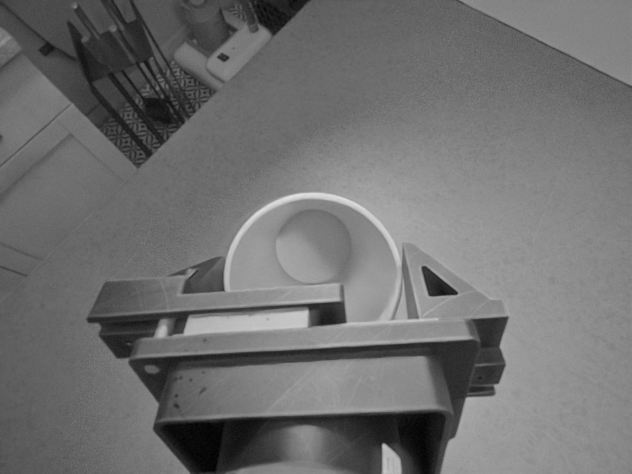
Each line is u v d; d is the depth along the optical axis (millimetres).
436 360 121
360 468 108
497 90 687
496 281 584
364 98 704
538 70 693
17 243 1172
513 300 573
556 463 506
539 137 652
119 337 149
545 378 538
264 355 126
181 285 147
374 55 732
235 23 1828
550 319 561
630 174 619
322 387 117
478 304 157
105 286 151
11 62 878
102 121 1856
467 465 513
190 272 179
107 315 141
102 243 657
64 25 1415
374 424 120
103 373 589
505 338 558
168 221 659
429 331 122
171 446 127
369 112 694
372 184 650
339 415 112
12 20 1371
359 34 751
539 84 684
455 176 642
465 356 125
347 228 285
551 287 575
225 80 1680
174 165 693
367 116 692
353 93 709
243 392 119
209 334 130
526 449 513
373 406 111
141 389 577
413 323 125
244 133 702
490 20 736
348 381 118
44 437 567
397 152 665
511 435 520
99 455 554
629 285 567
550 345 550
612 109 657
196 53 1791
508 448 515
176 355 126
